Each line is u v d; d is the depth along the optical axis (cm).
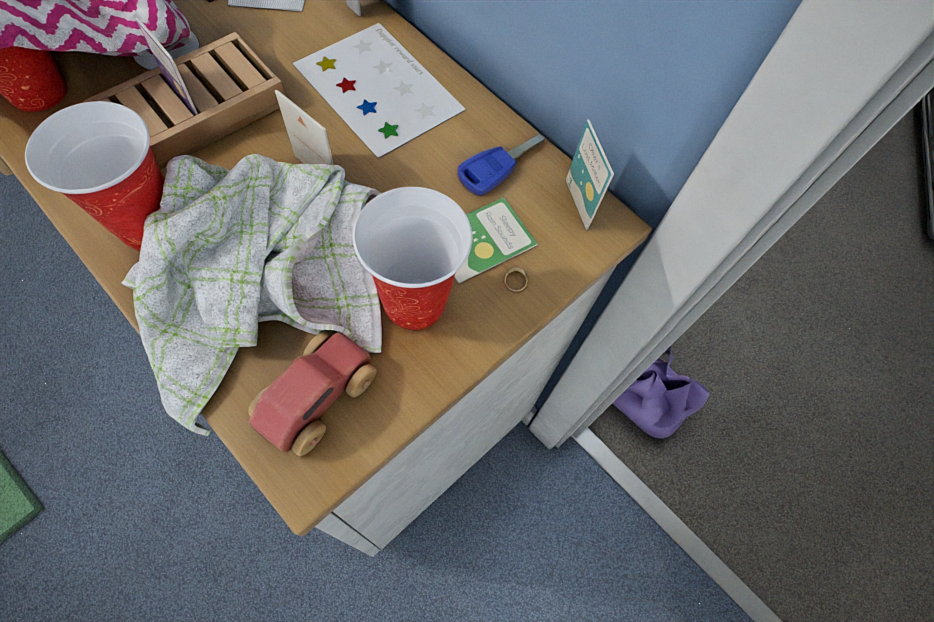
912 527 123.1
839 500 124.3
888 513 123.9
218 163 54.7
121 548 110.5
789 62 36.4
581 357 84.4
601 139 55.7
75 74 57.9
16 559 108.5
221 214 45.4
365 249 41.9
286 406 40.9
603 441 125.8
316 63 60.4
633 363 77.6
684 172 50.5
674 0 41.3
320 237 47.4
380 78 60.4
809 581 117.1
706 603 114.0
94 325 128.3
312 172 49.2
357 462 44.4
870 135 41.6
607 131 54.4
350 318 48.4
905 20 30.6
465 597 111.4
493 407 75.4
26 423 118.7
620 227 55.0
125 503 113.8
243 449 44.2
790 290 145.1
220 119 54.2
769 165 41.9
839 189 159.6
